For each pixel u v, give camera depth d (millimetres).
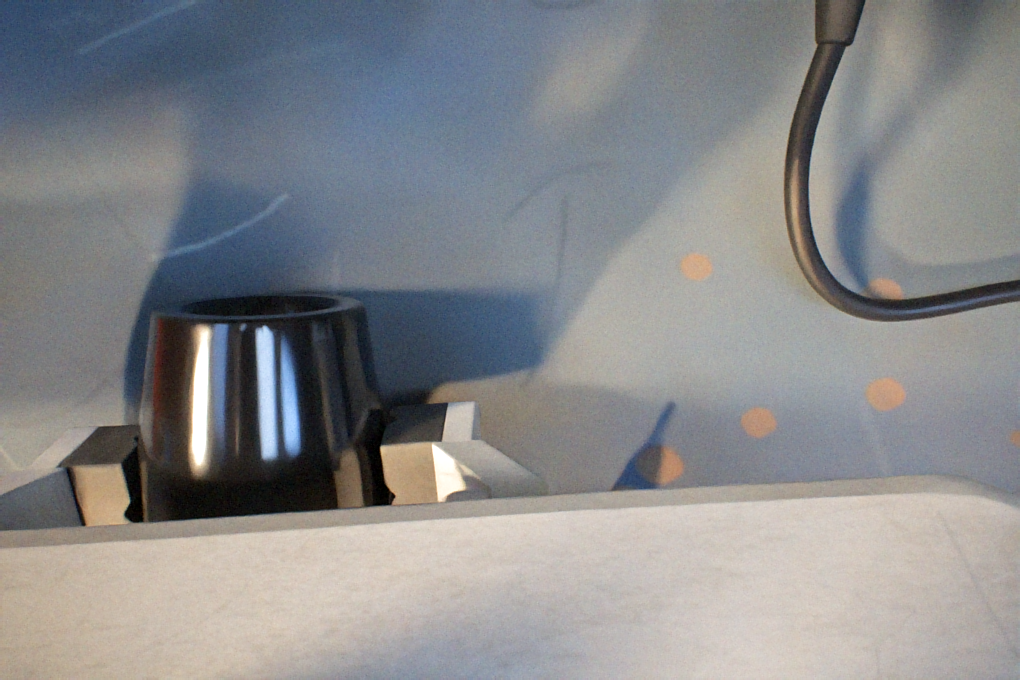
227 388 122
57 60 148
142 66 149
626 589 83
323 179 154
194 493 123
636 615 79
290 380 124
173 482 125
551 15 152
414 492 136
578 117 155
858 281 164
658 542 89
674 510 94
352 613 82
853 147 159
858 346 166
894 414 168
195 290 156
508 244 158
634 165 157
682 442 166
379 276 157
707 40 155
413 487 136
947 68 158
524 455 165
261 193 154
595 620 79
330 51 151
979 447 171
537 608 81
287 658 77
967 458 171
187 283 155
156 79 150
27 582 90
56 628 83
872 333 165
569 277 160
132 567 92
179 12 148
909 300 162
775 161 159
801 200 144
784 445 168
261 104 151
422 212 156
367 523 96
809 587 81
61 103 149
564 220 158
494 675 74
